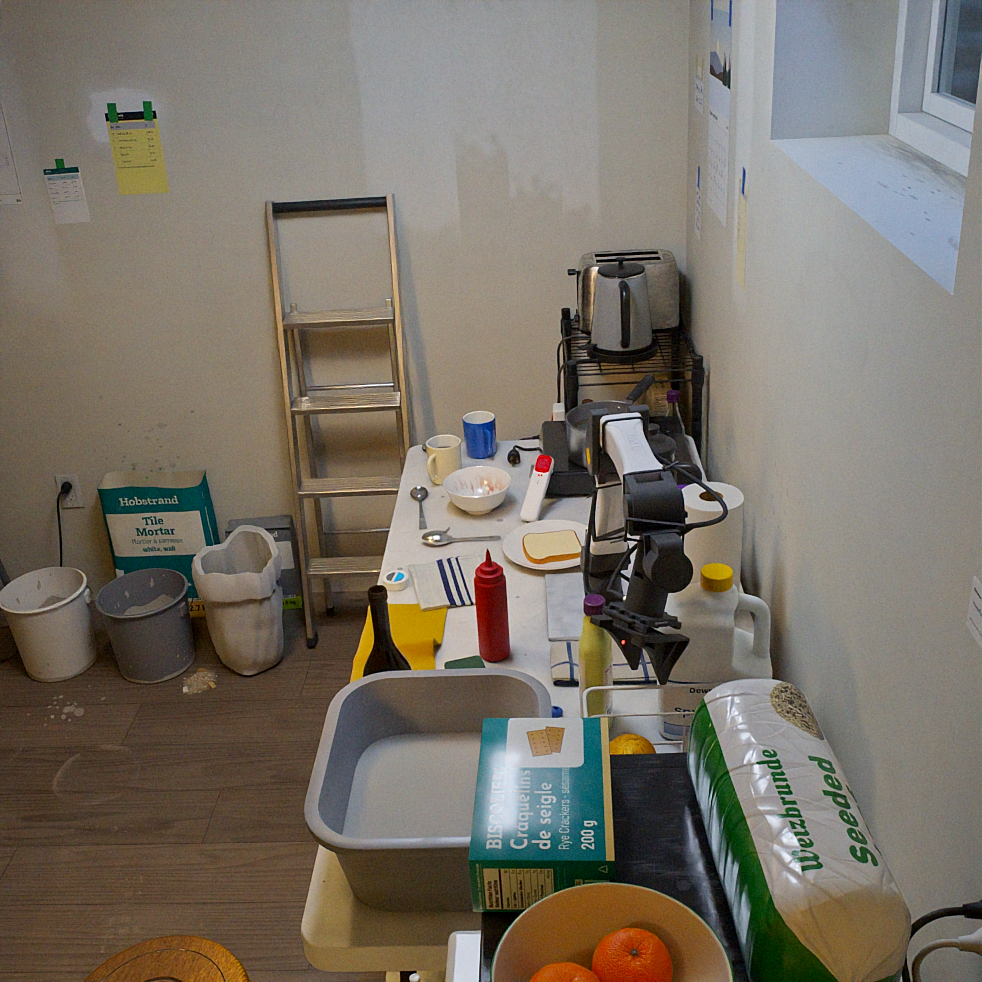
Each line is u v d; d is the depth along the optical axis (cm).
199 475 336.2
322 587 355.6
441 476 252.3
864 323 138.4
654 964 83.0
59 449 337.1
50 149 297.4
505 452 267.2
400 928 140.4
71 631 316.4
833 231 151.1
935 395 114.2
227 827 262.9
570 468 242.2
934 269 116.2
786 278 181.3
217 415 330.3
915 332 119.6
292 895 242.7
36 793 277.8
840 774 93.3
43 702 312.2
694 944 85.5
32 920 240.5
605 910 89.2
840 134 188.1
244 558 326.1
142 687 315.8
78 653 320.6
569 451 244.6
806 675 178.7
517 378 321.8
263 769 280.9
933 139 166.2
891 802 135.1
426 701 164.4
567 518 235.4
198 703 307.4
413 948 137.8
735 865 89.4
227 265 309.9
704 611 160.2
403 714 165.2
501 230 303.0
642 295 270.0
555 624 198.3
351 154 295.4
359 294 312.3
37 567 356.1
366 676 164.1
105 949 232.3
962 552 108.5
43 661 316.5
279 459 336.0
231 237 306.4
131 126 293.9
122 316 317.6
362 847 133.0
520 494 246.8
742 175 215.0
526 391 323.5
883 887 81.1
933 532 116.5
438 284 310.3
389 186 298.8
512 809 99.0
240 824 263.6
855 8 179.3
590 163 294.2
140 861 254.6
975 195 101.3
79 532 349.7
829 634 162.7
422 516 239.6
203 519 331.8
